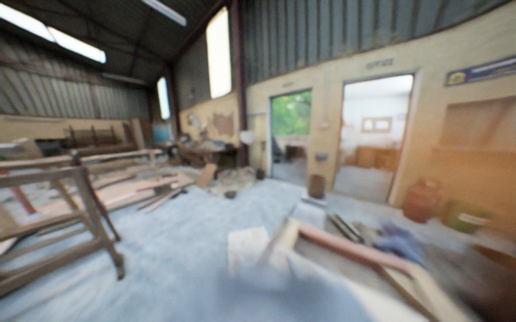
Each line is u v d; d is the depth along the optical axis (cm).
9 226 113.8
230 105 331.0
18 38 392.8
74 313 60.9
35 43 419.1
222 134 379.0
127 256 98.8
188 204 190.1
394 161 307.4
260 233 116.7
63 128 465.7
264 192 228.1
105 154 625.0
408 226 120.9
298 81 210.3
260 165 306.5
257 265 7.6
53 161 62.2
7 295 70.9
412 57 118.6
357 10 144.1
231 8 273.6
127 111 691.8
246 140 281.6
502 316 20.2
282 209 174.3
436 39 104.3
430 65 110.9
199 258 102.4
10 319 61.9
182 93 522.0
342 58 163.7
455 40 98.1
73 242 106.9
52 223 70.5
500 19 87.6
